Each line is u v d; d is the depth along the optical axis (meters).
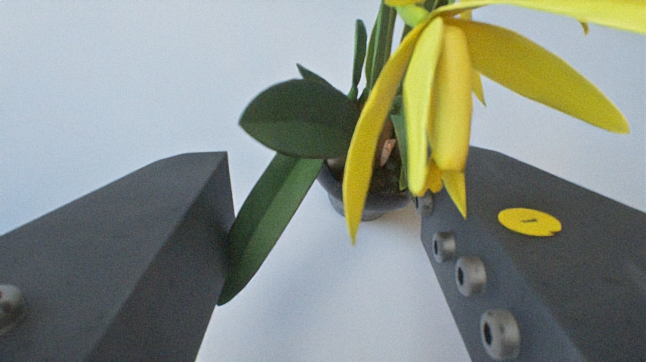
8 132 0.192
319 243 0.178
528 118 0.203
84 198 0.077
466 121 0.057
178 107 0.199
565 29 0.224
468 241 0.071
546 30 0.223
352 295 0.170
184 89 0.203
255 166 0.189
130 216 0.069
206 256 0.081
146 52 0.210
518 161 0.088
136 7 0.220
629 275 0.051
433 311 0.169
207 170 0.088
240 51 0.212
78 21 0.216
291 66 0.210
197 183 0.081
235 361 0.160
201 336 0.076
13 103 0.197
